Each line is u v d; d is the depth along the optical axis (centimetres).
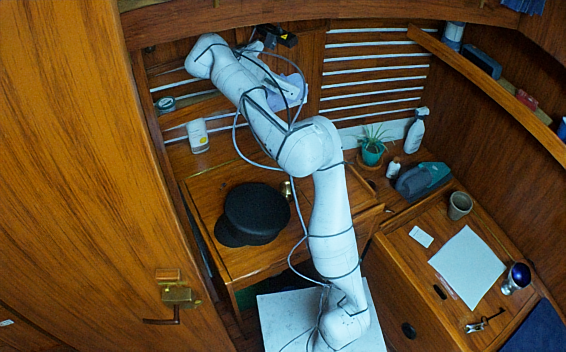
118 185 45.2
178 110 112.0
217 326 94.8
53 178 42.6
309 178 125.2
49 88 31.8
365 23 119.3
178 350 119.1
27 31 25.8
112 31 28.7
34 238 53.8
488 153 128.6
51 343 128.5
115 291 72.4
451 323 103.2
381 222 137.0
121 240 55.7
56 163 40.5
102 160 41.3
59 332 106.7
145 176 44.5
